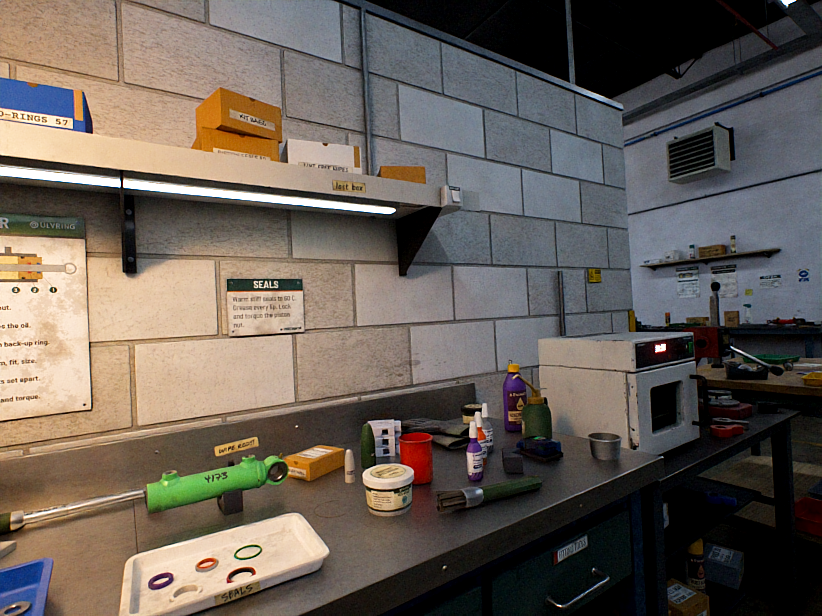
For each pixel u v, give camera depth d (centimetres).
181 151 86.3
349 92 138.2
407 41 151.4
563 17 431.8
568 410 134.7
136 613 54.3
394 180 113.3
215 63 116.6
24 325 92.9
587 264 202.9
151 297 106.4
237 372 116.6
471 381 161.2
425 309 151.0
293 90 128.2
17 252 92.7
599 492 87.4
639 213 676.7
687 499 169.2
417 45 153.7
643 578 102.4
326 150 110.2
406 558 64.6
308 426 121.6
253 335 119.7
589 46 557.8
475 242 164.9
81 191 99.6
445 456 110.7
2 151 71.7
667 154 581.4
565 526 88.2
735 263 572.1
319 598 56.3
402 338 145.4
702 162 546.1
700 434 143.8
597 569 89.7
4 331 91.1
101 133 102.1
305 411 121.3
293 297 125.2
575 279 197.5
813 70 498.5
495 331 169.3
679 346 129.5
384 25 146.5
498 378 168.8
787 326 495.5
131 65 106.0
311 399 127.5
